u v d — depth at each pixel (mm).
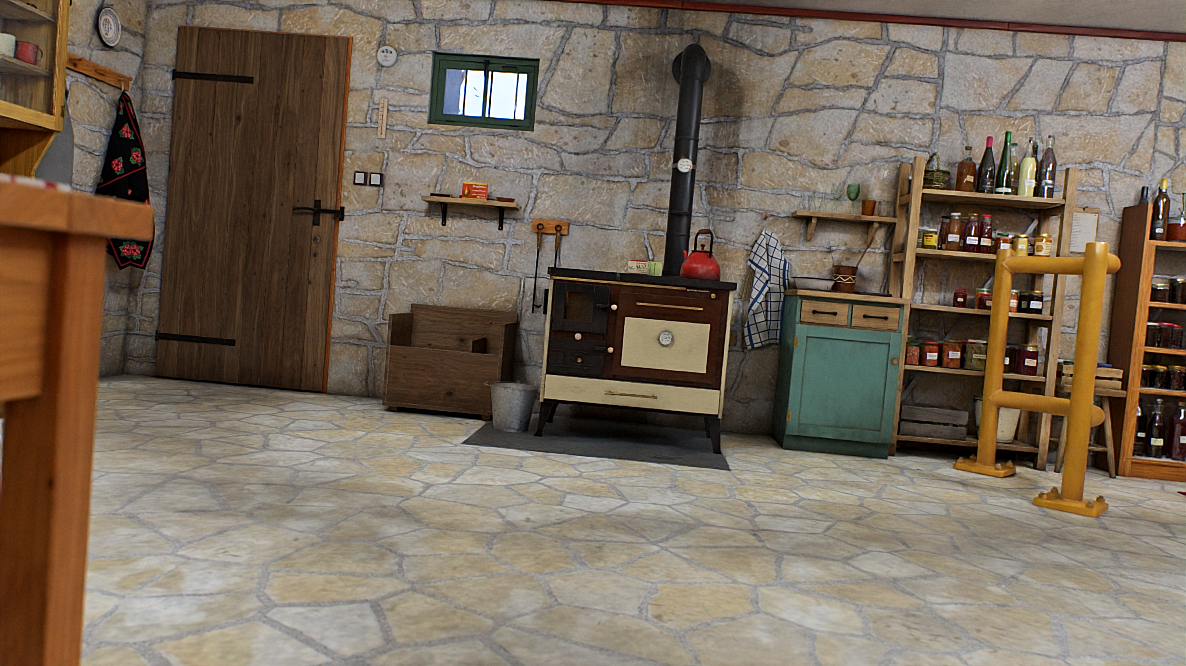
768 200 4778
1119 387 4411
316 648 1649
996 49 4665
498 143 4867
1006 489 3846
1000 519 3241
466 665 1631
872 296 4288
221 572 2002
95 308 899
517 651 1712
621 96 4812
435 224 4908
